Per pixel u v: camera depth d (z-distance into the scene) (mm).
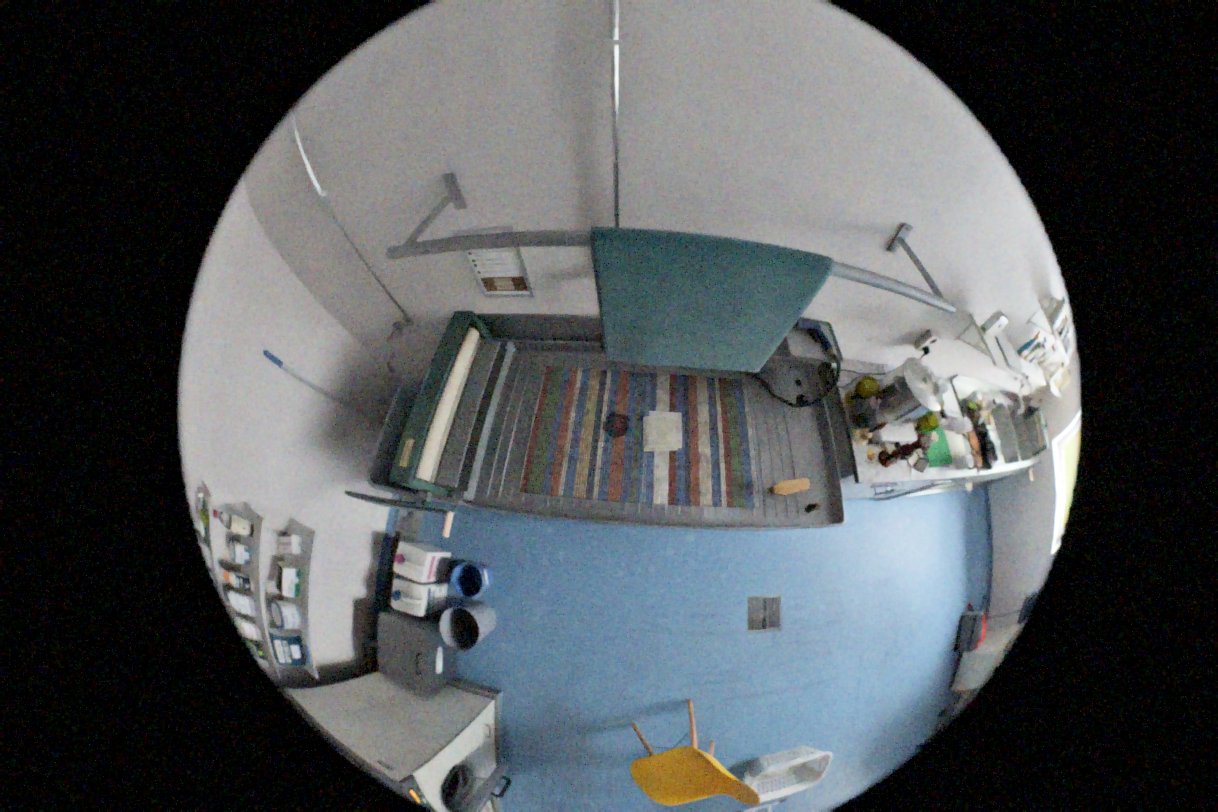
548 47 334
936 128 271
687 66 376
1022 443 1097
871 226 636
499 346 1258
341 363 1228
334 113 289
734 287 573
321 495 1084
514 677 1289
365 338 1309
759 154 542
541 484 1055
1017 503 1210
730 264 522
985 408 1117
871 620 1392
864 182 526
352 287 955
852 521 1719
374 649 1115
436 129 476
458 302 1083
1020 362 688
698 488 1060
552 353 1332
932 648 1166
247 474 613
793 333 1016
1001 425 1191
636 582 1579
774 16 205
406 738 525
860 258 747
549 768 984
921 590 1431
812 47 253
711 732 1139
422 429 828
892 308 898
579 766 1011
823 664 1295
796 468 1105
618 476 1076
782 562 1620
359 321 1172
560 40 321
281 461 837
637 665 1360
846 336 1094
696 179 629
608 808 803
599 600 1528
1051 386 669
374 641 1129
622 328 728
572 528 1711
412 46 221
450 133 496
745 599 1528
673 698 1263
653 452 1120
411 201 658
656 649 1404
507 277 964
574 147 569
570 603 1515
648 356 821
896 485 1048
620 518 1017
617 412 1193
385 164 525
